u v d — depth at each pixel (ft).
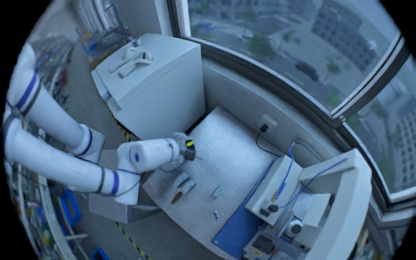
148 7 1.398
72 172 0.585
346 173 0.752
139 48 1.559
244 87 1.875
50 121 0.526
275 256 0.904
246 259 1.350
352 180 0.628
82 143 1.201
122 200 1.074
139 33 2.347
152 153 1.146
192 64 1.680
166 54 1.401
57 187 2.220
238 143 2.355
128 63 1.279
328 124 1.437
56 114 0.607
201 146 2.320
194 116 2.810
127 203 1.103
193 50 1.490
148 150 1.113
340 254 0.338
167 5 1.446
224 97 2.442
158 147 1.250
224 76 1.974
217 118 2.561
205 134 2.416
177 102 2.006
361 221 0.411
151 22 1.770
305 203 1.386
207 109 3.359
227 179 2.092
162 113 1.865
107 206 1.767
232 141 2.369
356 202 0.496
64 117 0.766
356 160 0.686
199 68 1.868
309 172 1.421
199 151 2.281
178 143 1.670
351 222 0.437
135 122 1.491
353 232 0.392
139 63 1.349
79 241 2.164
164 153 1.305
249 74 1.881
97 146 1.580
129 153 1.221
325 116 1.402
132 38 2.784
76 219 2.875
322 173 1.120
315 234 0.977
